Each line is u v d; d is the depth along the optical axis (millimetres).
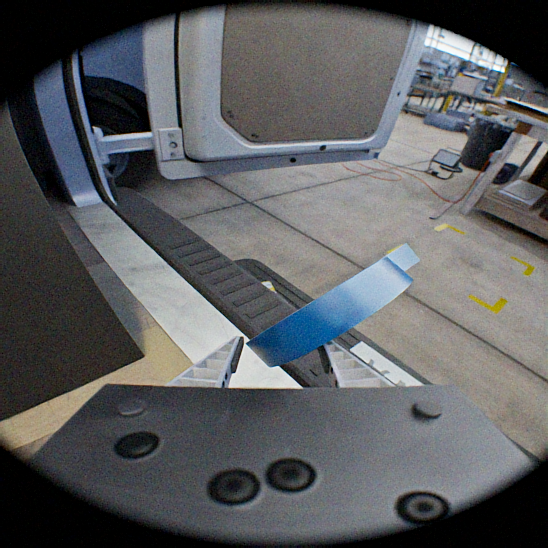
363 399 68
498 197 1957
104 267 492
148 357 372
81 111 567
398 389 72
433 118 4724
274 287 817
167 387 73
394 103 952
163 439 54
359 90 850
